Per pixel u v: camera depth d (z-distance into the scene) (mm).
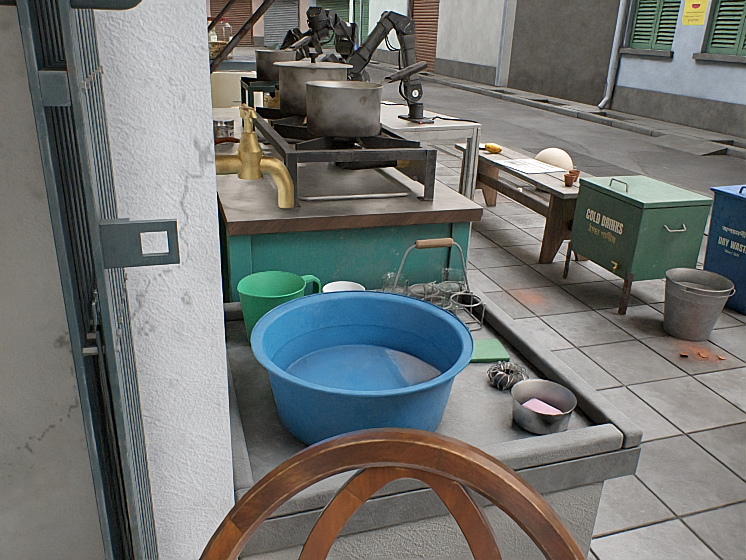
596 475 929
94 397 476
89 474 651
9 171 525
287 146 1361
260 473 851
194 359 639
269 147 1963
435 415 917
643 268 2808
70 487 649
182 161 564
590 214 3023
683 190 2911
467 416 994
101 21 505
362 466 455
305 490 781
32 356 587
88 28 446
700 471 1857
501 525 913
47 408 611
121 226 413
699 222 2810
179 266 599
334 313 1102
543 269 3377
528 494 435
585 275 3318
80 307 442
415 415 875
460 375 1111
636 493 1757
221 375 656
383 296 1107
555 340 2609
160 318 612
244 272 1299
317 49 2397
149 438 657
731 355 2547
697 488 1787
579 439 900
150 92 536
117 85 526
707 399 2228
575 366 2411
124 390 482
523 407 949
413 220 1362
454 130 2566
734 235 2898
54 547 670
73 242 435
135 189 561
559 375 1072
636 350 2555
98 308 499
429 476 449
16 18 487
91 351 442
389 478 455
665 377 2363
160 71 532
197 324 626
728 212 2908
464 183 2718
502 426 973
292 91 1684
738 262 2901
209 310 625
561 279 3252
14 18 487
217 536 471
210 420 671
